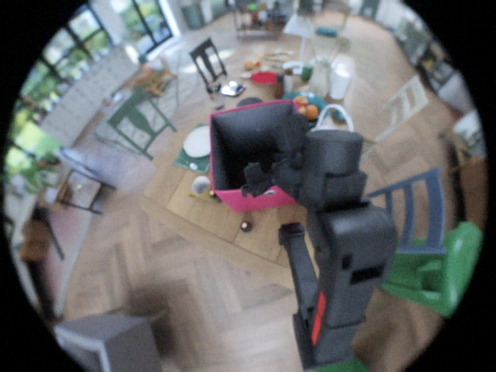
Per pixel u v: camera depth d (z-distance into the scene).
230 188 0.543
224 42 2.921
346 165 0.129
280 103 0.438
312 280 0.292
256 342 0.939
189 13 3.377
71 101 2.059
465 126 1.085
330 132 0.150
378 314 0.856
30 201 1.414
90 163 1.993
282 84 0.724
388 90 1.749
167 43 3.729
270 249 0.539
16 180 1.309
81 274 1.303
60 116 1.963
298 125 0.191
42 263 1.417
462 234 0.402
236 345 0.943
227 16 4.250
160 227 1.413
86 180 1.558
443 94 1.512
